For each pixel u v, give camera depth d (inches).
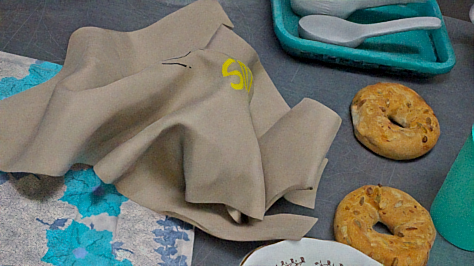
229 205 26.77
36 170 24.76
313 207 29.04
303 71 34.04
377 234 27.61
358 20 37.22
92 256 25.26
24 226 25.39
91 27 30.44
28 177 26.69
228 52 28.52
